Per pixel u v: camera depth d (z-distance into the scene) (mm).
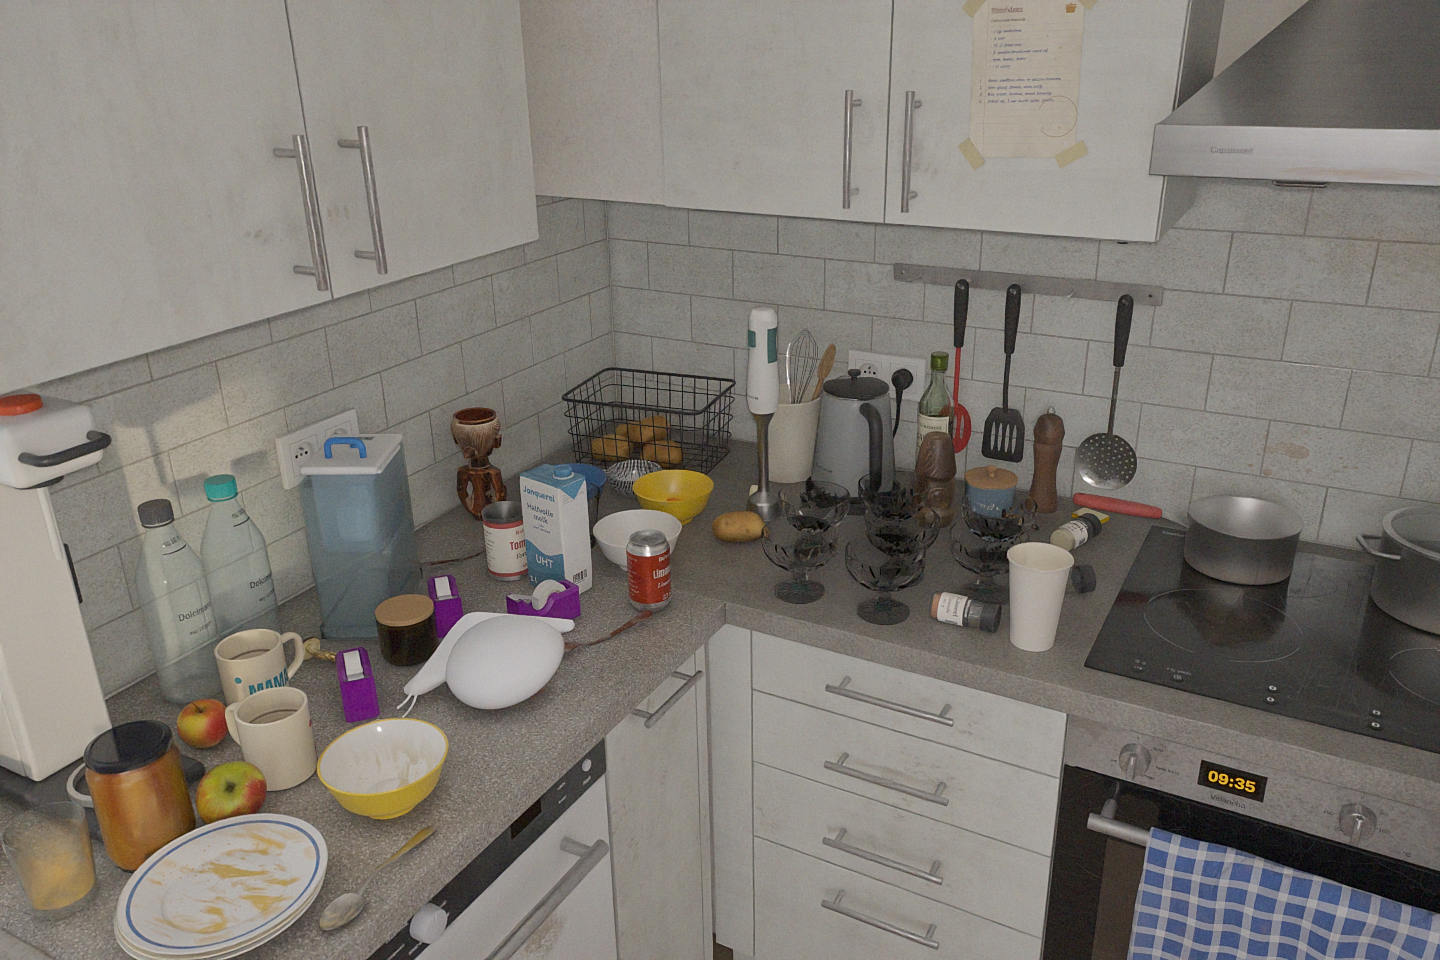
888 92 1679
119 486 1529
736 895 2068
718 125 1829
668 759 1789
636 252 2384
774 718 1877
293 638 1555
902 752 1773
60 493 1461
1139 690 1533
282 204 1277
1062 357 2024
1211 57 1706
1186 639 1642
